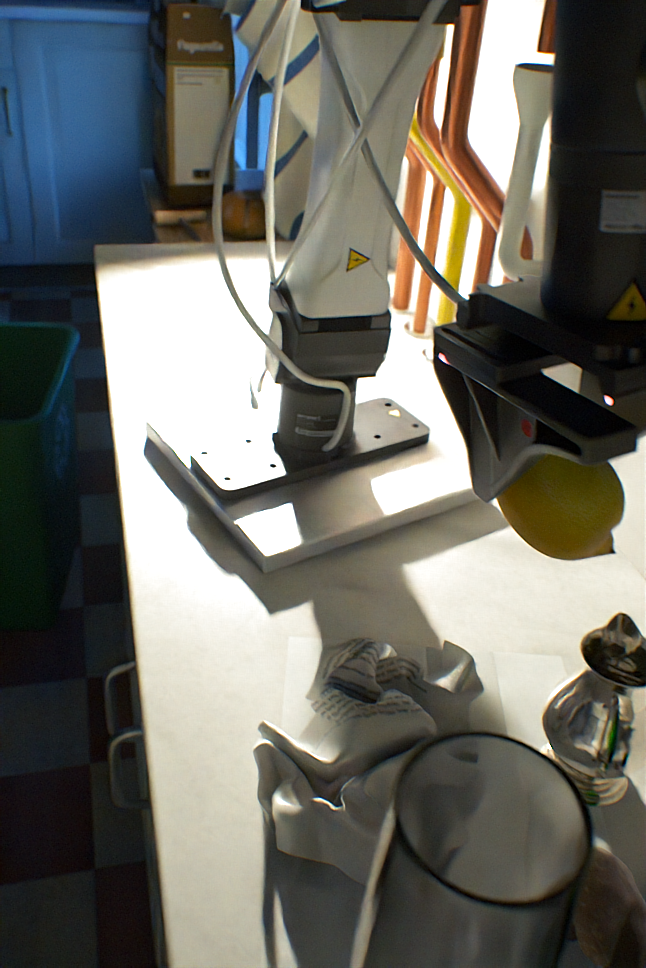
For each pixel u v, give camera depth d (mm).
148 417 802
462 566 657
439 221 918
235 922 425
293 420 701
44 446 1585
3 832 1423
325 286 601
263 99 2159
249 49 1205
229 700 537
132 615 594
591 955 393
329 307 614
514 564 663
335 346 634
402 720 461
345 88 477
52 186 2928
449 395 378
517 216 679
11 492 1590
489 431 367
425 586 635
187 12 1314
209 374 877
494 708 545
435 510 703
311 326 618
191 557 645
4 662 1719
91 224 3025
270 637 583
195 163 1433
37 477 1586
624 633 486
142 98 2847
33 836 1421
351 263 593
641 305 303
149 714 524
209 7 1319
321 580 633
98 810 1467
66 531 1869
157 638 576
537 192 772
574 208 299
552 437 328
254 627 590
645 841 476
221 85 1379
